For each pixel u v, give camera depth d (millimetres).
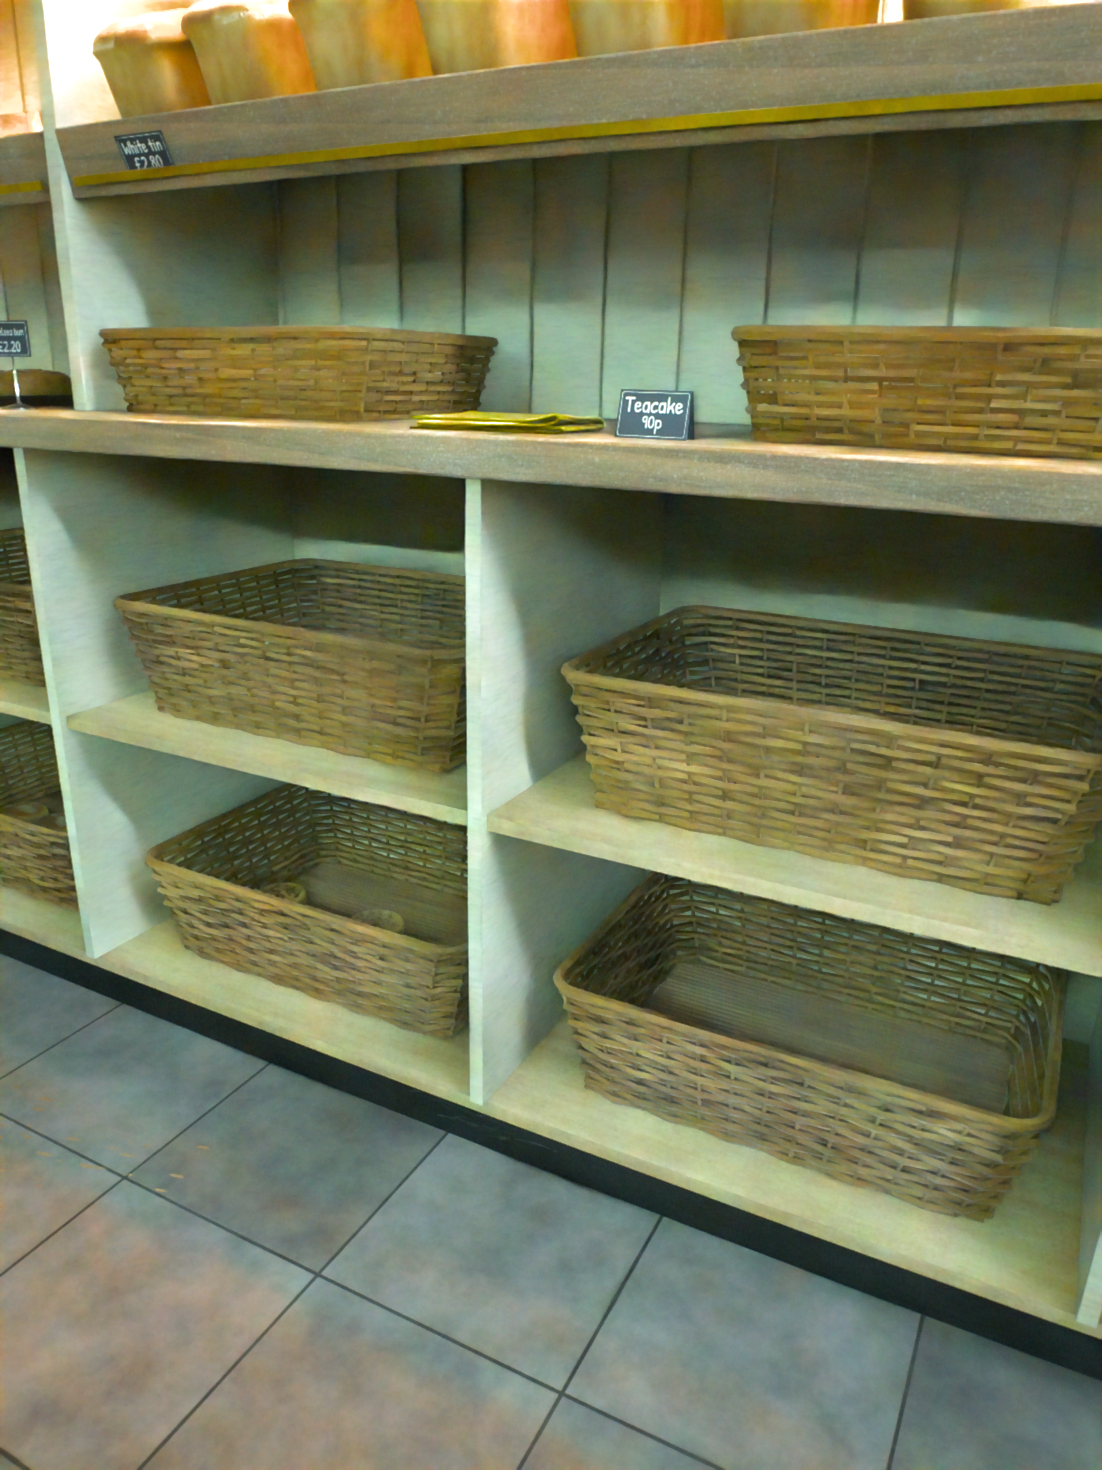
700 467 855
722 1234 1178
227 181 1143
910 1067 1286
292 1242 1161
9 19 1678
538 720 1173
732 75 868
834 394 941
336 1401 978
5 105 1734
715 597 1413
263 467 1630
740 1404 985
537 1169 1280
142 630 1332
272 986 1440
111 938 1515
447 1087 1244
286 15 1093
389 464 993
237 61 1096
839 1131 1077
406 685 1165
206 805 1645
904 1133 1039
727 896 1478
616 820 1096
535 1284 1115
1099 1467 927
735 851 1030
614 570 1292
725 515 1374
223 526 1576
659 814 1079
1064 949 862
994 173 1117
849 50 821
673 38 925
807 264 1232
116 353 1250
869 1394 997
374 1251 1152
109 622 1418
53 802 2009
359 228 1492
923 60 802
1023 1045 1258
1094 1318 932
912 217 1166
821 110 846
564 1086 1252
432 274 1460
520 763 1151
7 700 1440
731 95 876
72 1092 1392
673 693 1001
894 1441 951
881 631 1278
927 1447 945
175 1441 934
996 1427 965
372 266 1500
